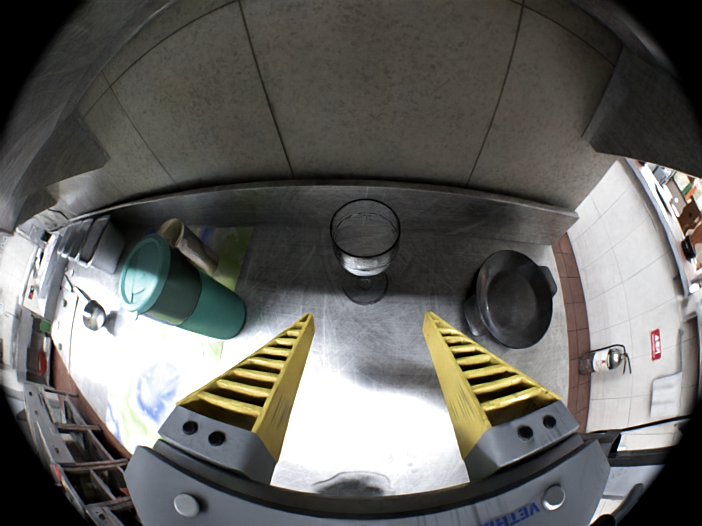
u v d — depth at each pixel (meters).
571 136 0.156
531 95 0.138
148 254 0.166
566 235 1.267
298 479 0.199
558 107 0.134
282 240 0.372
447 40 0.119
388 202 0.305
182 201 0.329
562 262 1.172
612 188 0.714
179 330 0.305
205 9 0.079
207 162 0.279
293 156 0.274
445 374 0.072
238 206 0.340
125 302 0.138
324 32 0.127
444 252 0.343
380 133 0.232
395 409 0.246
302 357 0.088
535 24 0.067
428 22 0.107
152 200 0.326
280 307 0.320
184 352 0.287
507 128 0.187
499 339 0.252
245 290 0.335
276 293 0.330
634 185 0.501
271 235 0.379
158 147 0.236
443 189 0.274
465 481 0.176
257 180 0.318
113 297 0.340
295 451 0.222
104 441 0.563
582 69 0.077
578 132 0.145
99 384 0.230
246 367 0.070
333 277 0.337
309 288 0.331
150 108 0.169
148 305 0.144
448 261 0.336
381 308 0.311
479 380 0.061
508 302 0.290
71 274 0.389
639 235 0.508
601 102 0.091
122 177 0.283
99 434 0.580
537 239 0.325
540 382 0.229
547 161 0.205
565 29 0.051
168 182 0.315
